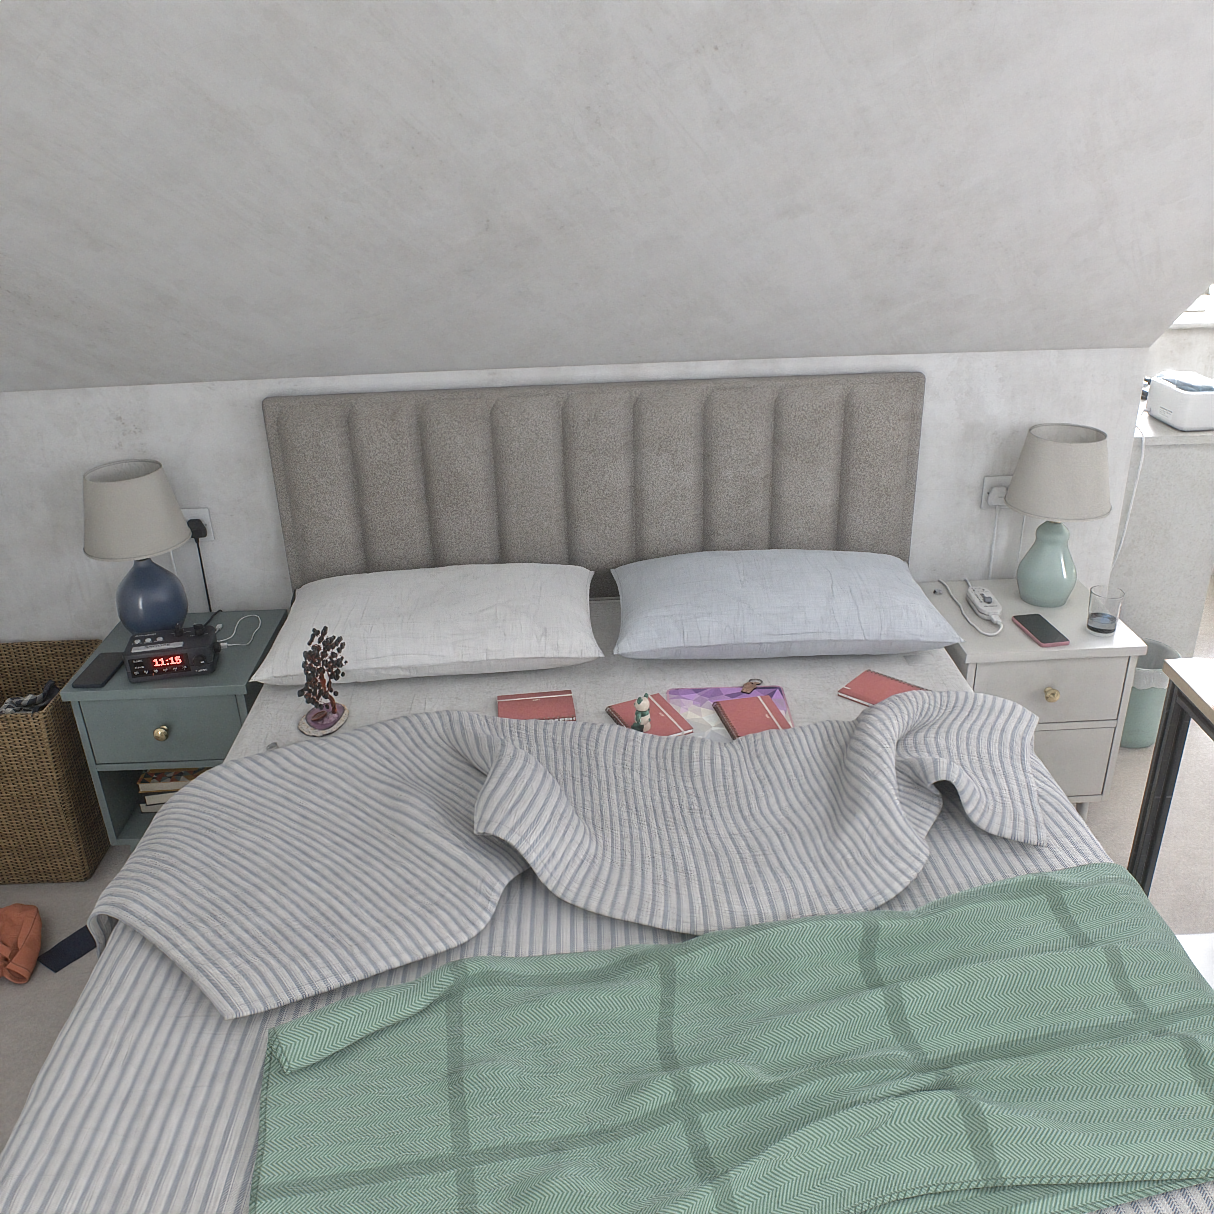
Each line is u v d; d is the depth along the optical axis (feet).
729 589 7.520
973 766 5.967
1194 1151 3.798
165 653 7.827
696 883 5.146
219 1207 3.801
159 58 5.103
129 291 7.045
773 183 6.278
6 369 7.955
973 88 5.558
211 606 9.129
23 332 7.463
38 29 4.877
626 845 5.453
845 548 8.806
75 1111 4.174
